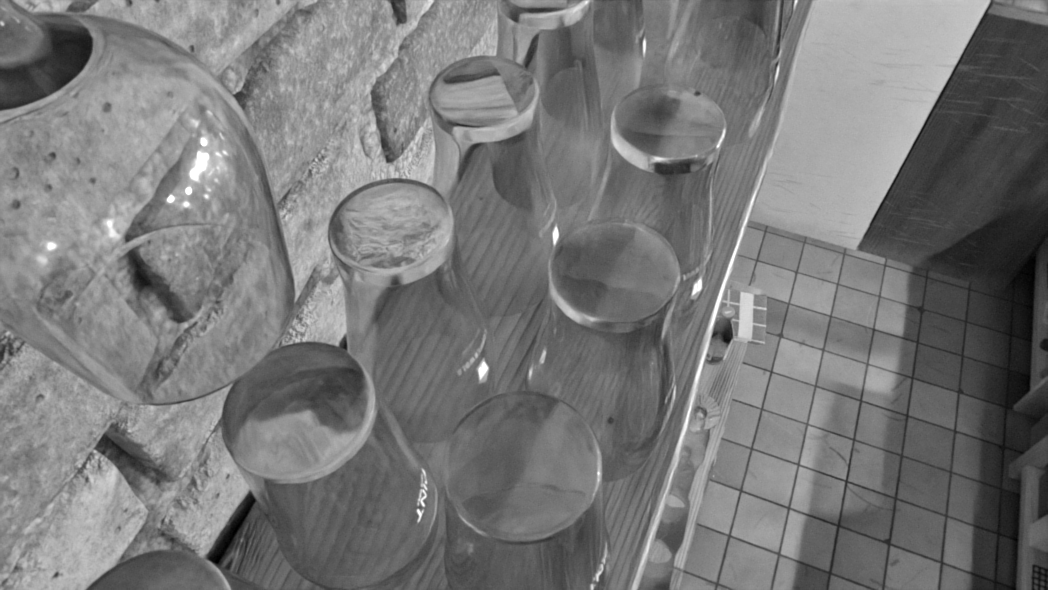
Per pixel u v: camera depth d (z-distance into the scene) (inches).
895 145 100.36
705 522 94.33
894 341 108.51
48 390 11.46
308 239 17.19
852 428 101.17
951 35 86.42
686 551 57.39
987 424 101.40
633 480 18.05
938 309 111.47
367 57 17.23
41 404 11.43
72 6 10.18
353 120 17.69
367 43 17.00
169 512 15.91
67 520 12.77
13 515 11.59
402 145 20.12
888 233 112.49
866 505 95.42
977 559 91.72
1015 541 92.88
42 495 12.04
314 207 17.12
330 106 16.31
